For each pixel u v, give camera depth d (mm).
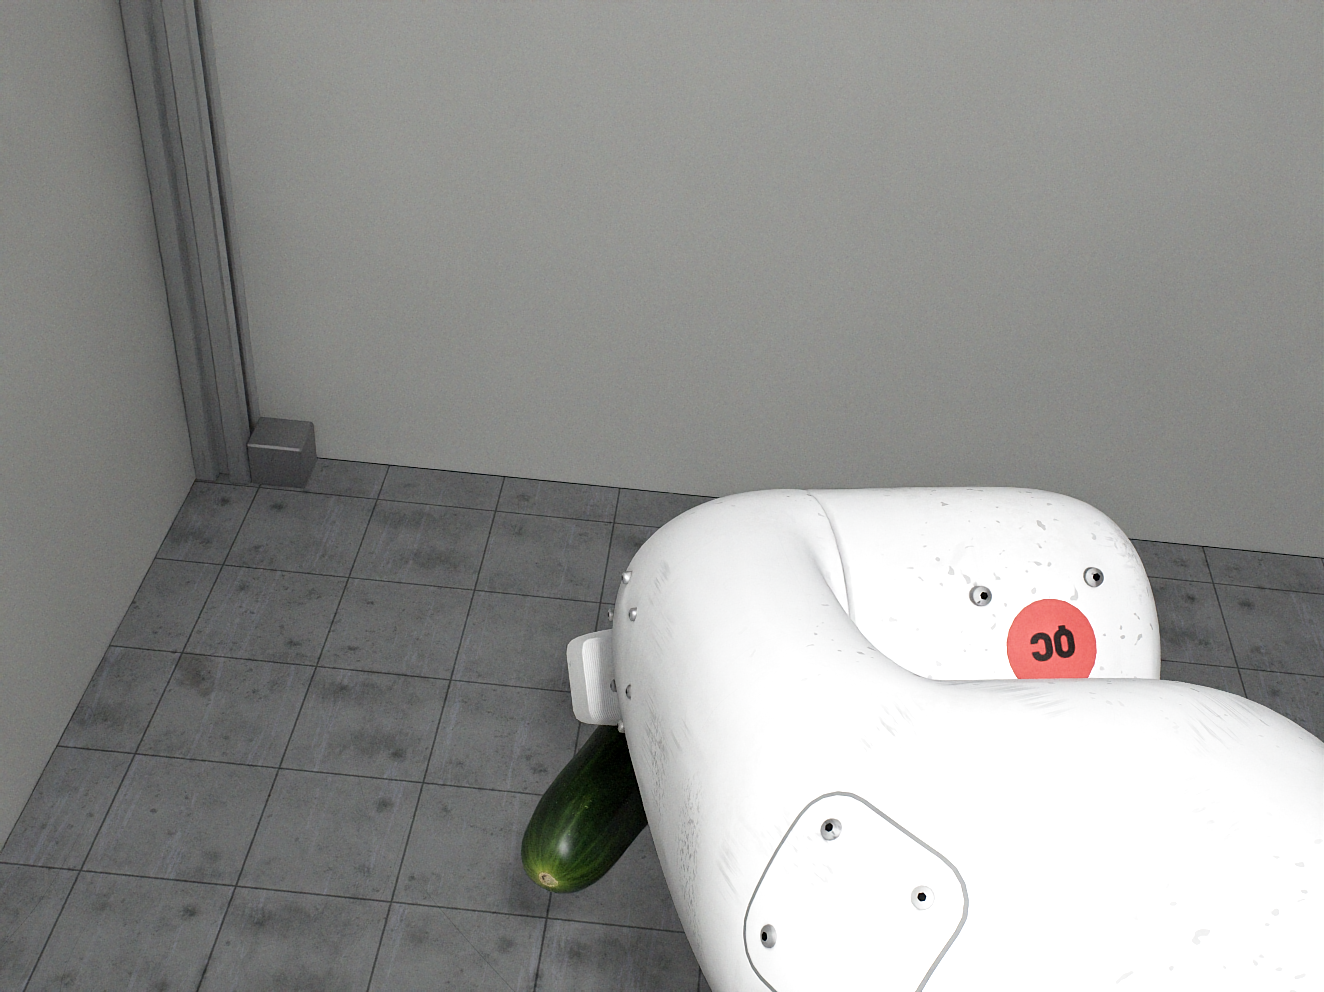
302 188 1039
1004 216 1012
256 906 865
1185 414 1095
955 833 247
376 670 1011
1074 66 947
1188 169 982
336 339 1111
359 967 840
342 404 1146
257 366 1131
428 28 964
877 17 938
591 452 1156
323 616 1047
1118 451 1119
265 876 881
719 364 1099
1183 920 236
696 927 284
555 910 876
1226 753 263
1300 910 230
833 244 1034
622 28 954
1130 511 1151
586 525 1138
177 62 948
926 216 1016
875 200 1012
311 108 1003
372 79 987
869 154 992
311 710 981
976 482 1145
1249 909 232
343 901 872
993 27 936
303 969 837
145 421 1037
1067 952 243
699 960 289
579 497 1163
